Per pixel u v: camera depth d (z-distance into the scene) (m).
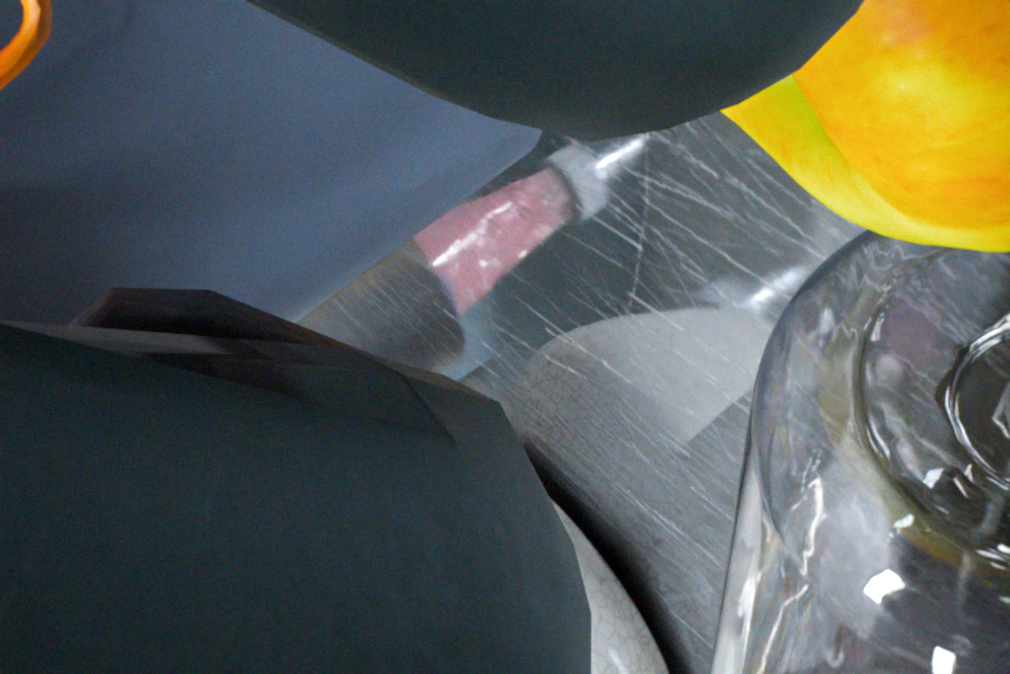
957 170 0.140
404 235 0.341
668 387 0.380
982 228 0.150
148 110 0.314
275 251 0.325
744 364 0.342
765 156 0.294
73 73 0.306
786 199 0.295
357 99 0.333
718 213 0.319
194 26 0.317
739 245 0.318
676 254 0.342
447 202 0.344
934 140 0.139
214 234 0.320
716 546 0.405
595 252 0.375
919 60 0.134
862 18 0.135
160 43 0.314
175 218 0.317
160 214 0.315
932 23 0.132
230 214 0.321
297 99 0.327
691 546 0.419
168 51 0.315
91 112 0.308
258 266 0.323
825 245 0.292
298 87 0.327
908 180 0.144
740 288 0.327
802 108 0.167
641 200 0.343
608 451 0.433
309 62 0.328
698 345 0.356
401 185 0.336
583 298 0.395
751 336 0.333
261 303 0.325
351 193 0.331
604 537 0.471
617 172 0.345
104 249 0.310
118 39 0.310
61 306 0.306
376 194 0.333
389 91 0.335
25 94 0.301
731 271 0.326
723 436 0.369
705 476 0.389
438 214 0.346
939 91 0.135
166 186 0.316
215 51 0.319
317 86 0.329
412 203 0.338
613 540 0.466
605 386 0.412
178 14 0.315
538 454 0.482
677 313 0.356
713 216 0.321
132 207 0.313
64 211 0.306
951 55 0.133
